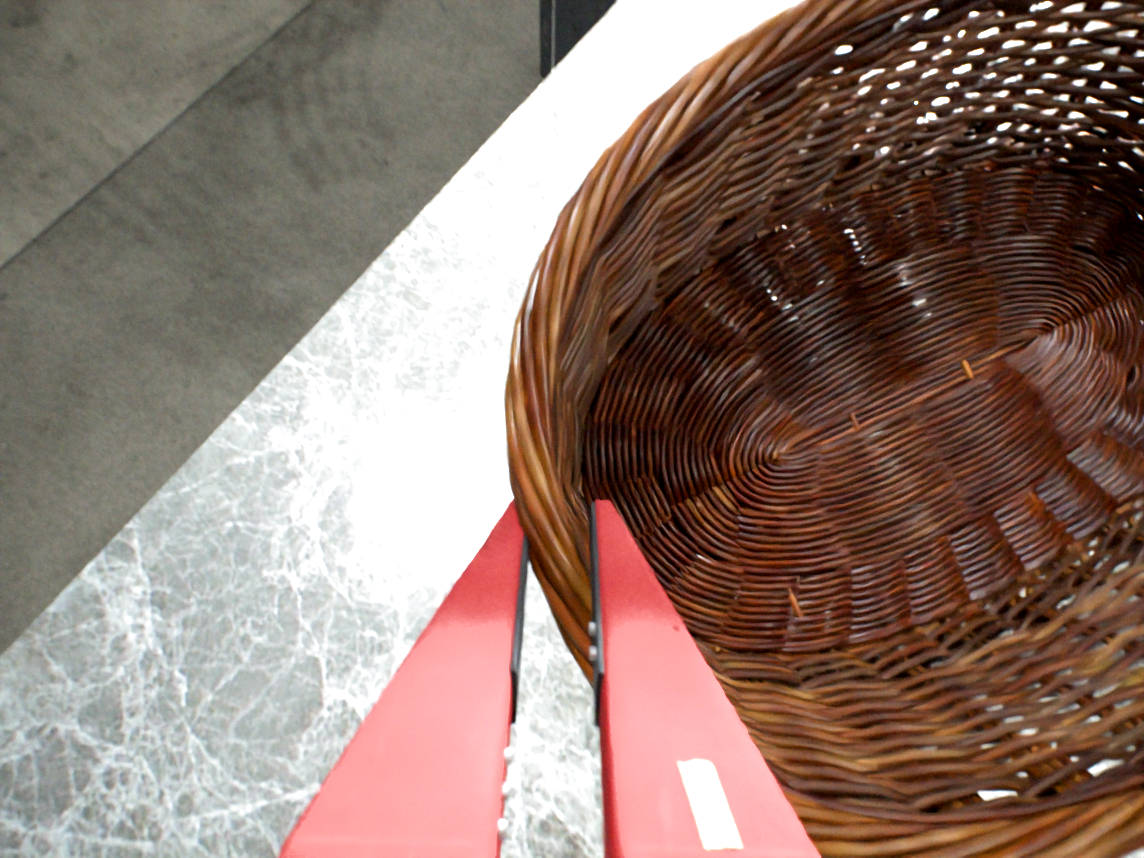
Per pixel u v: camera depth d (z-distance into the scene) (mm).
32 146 1651
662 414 316
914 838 194
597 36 603
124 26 1818
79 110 1699
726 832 120
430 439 450
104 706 383
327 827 120
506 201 529
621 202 209
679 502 314
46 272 1513
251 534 423
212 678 390
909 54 269
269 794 368
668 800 126
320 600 408
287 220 1584
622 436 313
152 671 391
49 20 1819
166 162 1642
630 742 136
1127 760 226
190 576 412
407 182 1636
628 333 315
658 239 272
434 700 143
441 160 1666
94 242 1547
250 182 1625
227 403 1399
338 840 118
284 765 373
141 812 364
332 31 1831
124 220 1573
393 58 1797
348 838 118
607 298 265
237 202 1601
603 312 272
